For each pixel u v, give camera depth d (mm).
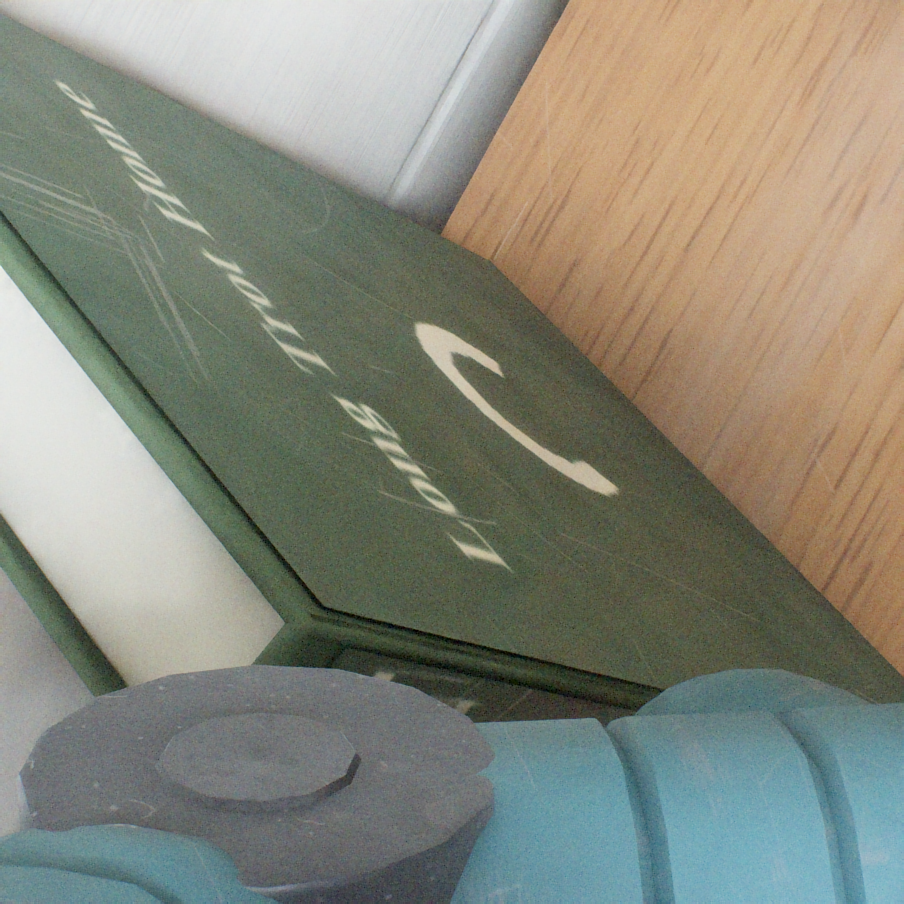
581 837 128
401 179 464
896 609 375
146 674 214
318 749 133
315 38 423
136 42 391
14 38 309
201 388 235
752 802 130
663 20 422
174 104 347
